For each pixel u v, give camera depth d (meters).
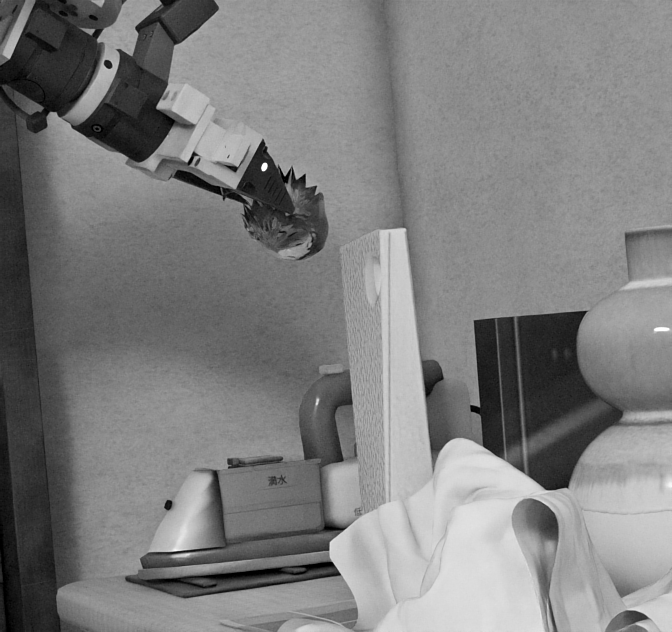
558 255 1.463
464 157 1.594
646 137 1.338
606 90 1.381
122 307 1.602
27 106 1.575
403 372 1.206
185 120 1.198
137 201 1.611
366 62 1.704
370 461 1.244
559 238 1.460
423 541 0.967
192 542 1.354
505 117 1.523
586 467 1.054
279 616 1.170
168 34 1.247
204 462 1.626
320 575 1.342
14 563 1.477
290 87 1.673
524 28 1.484
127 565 1.595
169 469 1.613
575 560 0.828
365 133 1.701
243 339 1.645
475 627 0.826
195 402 1.625
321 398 1.410
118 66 1.212
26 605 1.466
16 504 1.466
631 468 1.024
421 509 0.981
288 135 1.670
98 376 1.591
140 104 1.209
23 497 1.469
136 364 1.605
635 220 1.359
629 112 1.355
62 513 1.573
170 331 1.618
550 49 1.450
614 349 1.035
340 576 1.344
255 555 1.361
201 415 1.627
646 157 1.340
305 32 1.681
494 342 1.204
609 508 1.027
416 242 1.691
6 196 1.472
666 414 1.044
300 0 1.680
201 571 1.352
